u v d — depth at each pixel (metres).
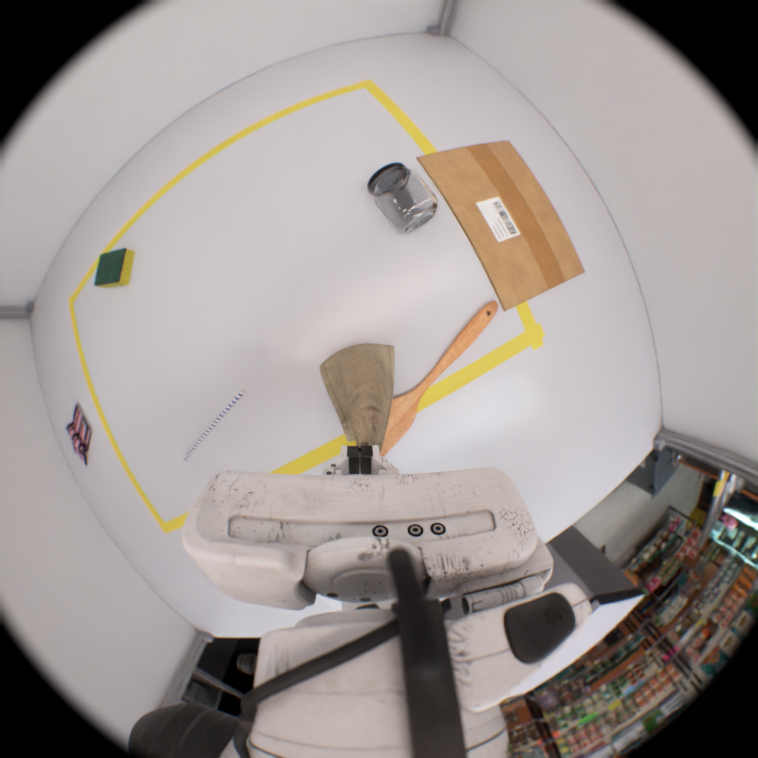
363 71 0.283
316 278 0.352
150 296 0.340
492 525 0.118
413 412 0.376
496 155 0.321
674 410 0.367
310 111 0.300
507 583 0.095
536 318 0.370
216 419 0.370
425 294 0.360
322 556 0.092
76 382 0.351
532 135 0.315
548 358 0.380
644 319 0.376
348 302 0.358
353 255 0.349
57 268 0.299
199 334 0.355
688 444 0.315
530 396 0.388
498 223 0.342
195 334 0.355
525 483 0.411
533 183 0.330
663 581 0.968
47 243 0.232
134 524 0.406
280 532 0.111
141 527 0.407
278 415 0.378
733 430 0.182
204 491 0.122
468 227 0.342
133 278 0.332
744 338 0.131
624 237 0.340
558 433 0.400
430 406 0.384
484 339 0.372
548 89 0.229
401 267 0.354
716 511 0.463
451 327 0.368
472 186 0.331
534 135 0.314
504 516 0.120
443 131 0.316
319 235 0.342
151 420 0.372
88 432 0.358
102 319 0.337
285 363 0.367
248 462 0.387
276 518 0.117
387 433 0.381
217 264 0.341
